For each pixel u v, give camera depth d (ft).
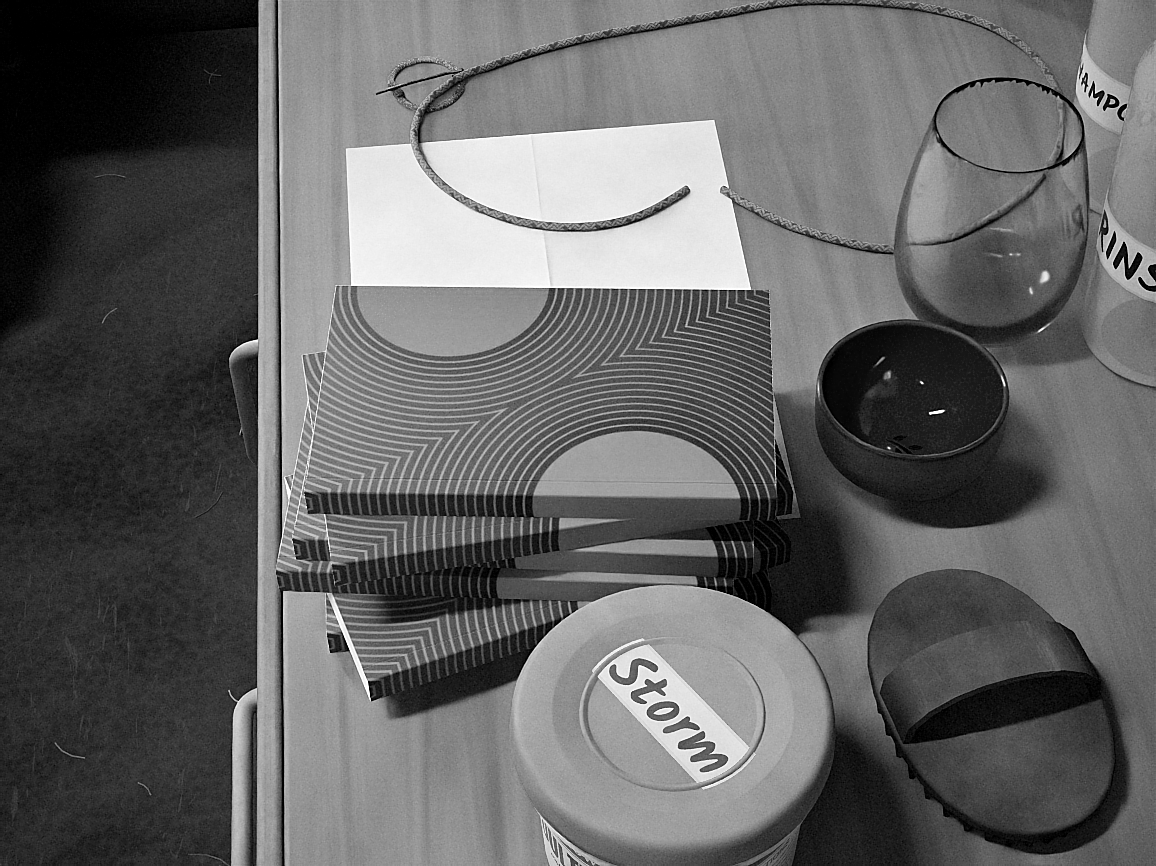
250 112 8.648
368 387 3.187
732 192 3.890
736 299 3.296
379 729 3.145
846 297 3.727
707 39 4.213
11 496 7.311
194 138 8.546
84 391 7.633
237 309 7.897
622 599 2.882
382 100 4.106
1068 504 3.407
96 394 7.622
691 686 2.797
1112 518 3.387
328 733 3.141
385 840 3.020
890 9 4.267
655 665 2.818
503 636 3.130
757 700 2.779
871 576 3.318
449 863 2.993
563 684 2.794
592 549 3.105
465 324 3.270
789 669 2.801
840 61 4.160
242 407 4.489
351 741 3.131
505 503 3.059
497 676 3.204
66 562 7.115
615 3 4.296
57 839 6.411
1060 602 3.278
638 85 4.123
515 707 2.772
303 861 3.000
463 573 3.144
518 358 3.221
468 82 4.138
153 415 7.550
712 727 2.752
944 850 2.994
